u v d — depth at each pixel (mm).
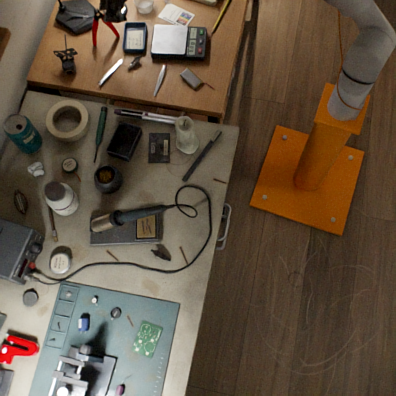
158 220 1172
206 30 1324
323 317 1808
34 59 1333
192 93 1280
